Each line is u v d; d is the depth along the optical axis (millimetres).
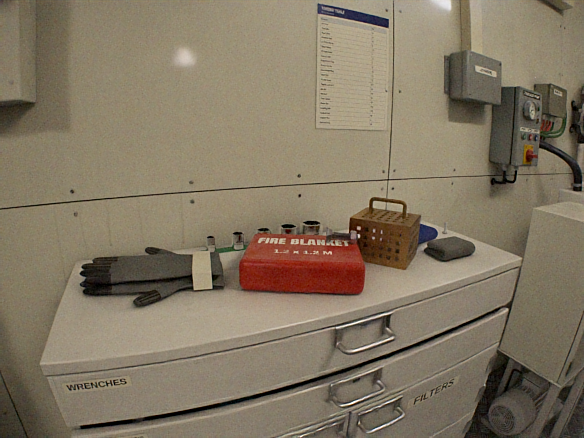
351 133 862
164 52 641
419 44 884
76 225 649
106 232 679
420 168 985
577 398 1006
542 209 907
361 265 541
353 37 798
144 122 661
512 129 1005
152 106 659
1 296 603
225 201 773
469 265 668
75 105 594
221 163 748
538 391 1114
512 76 1087
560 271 846
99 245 679
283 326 466
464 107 1009
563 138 1352
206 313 491
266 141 777
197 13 645
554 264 865
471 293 640
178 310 495
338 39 784
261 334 453
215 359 436
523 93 961
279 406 503
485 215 1178
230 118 732
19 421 668
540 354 901
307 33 752
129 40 606
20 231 599
